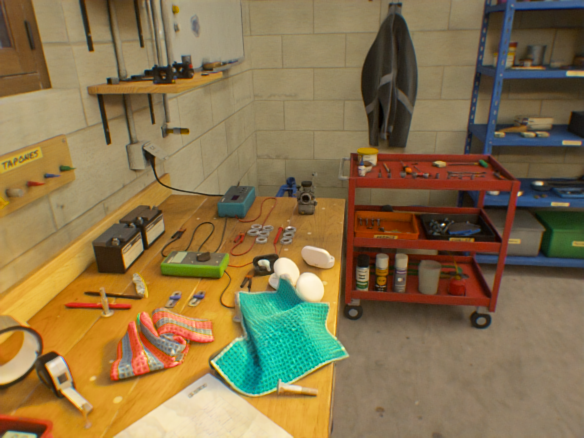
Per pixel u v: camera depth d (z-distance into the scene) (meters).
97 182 1.159
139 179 1.387
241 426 0.642
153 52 1.452
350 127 2.889
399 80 2.623
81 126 1.083
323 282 1.006
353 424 1.699
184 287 1.001
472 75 2.658
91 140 1.126
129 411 0.674
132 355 0.757
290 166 3.057
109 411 0.675
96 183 1.155
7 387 0.727
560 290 2.521
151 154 1.315
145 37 1.394
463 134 2.802
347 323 2.287
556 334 2.163
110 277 1.052
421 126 2.820
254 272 1.038
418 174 2.084
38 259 0.950
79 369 0.762
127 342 0.797
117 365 0.742
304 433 0.629
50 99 0.970
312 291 0.898
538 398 1.795
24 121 0.896
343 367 1.988
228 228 1.299
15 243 0.883
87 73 1.100
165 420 0.654
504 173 2.028
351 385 1.886
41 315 0.914
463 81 2.678
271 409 0.670
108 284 1.022
